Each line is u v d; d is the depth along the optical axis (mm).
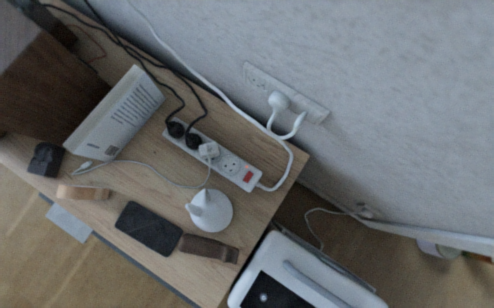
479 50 190
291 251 554
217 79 574
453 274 1015
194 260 572
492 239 470
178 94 633
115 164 607
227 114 624
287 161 605
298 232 1044
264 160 606
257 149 610
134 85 497
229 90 592
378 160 462
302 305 536
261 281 544
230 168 562
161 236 572
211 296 560
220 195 523
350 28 241
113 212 590
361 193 716
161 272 569
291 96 412
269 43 337
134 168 605
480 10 166
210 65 524
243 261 571
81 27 663
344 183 726
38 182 601
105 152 560
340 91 340
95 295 1013
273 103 430
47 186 600
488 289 1005
